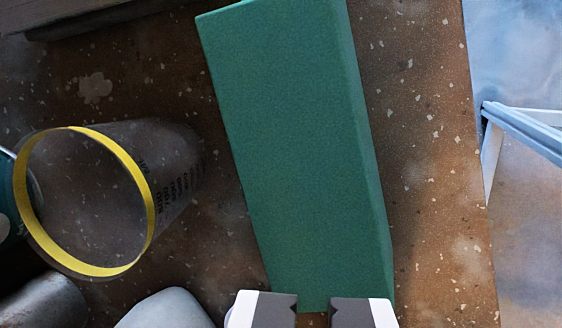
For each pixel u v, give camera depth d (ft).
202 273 1.356
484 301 1.113
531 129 2.374
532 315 4.120
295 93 0.778
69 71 1.249
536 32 3.347
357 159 0.786
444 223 1.075
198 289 1.383
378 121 1.038
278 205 0.865
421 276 1.141
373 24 0.969
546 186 3.698
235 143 0.847
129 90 1.211
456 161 1.016
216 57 0.799
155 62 1.159
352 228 0.835
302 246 0.881
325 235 0.857
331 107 0.768
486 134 3.342
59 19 0.990
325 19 0.721
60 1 0.962
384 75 0.999
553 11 3.272
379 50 0.984
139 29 1.140
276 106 0.797
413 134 1.025
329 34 0.727
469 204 1.041
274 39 0.757
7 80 1.327
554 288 3.972
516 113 2.887
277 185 0.851
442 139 1.009
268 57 0.771
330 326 0.285
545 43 3.354
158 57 1.151
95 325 1.590
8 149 1.420
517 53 3.431
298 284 0.915
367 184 0.797
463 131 0.989
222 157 1.196
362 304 0.284
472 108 0.968
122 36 1.162
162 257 1.382
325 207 0.836
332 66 0.743
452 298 1.136
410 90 0.993
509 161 3.718
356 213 0.822
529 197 3.769
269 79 0.784
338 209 0.830
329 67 0.745
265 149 0.832
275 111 0.801
